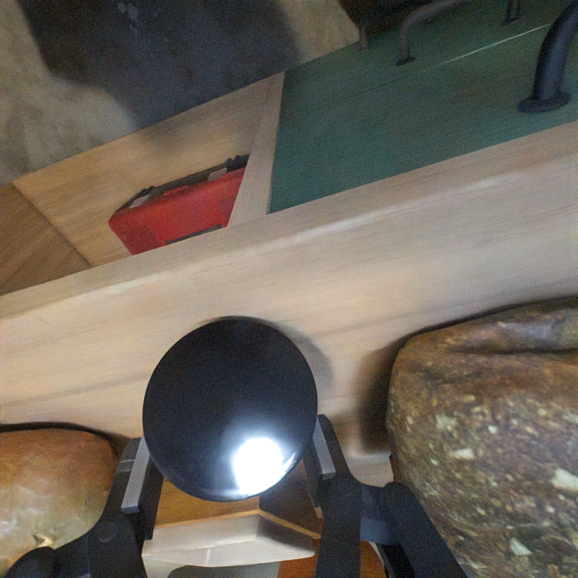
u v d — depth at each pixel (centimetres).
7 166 93.3
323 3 68.8
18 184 86.7
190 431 9.7
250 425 10.0
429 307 11.7
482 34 31.4
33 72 77.4
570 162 8.0
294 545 21.0
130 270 11.6
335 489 10.7
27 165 93.2
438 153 14.9
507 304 11.6
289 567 30.9
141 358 13.9
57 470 15.7
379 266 10.3
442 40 35.9
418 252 10.0
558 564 8.6
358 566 8.4
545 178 8.3
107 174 84.8
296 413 10.3
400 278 10.7
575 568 8.4
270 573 47.6
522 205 8.8
